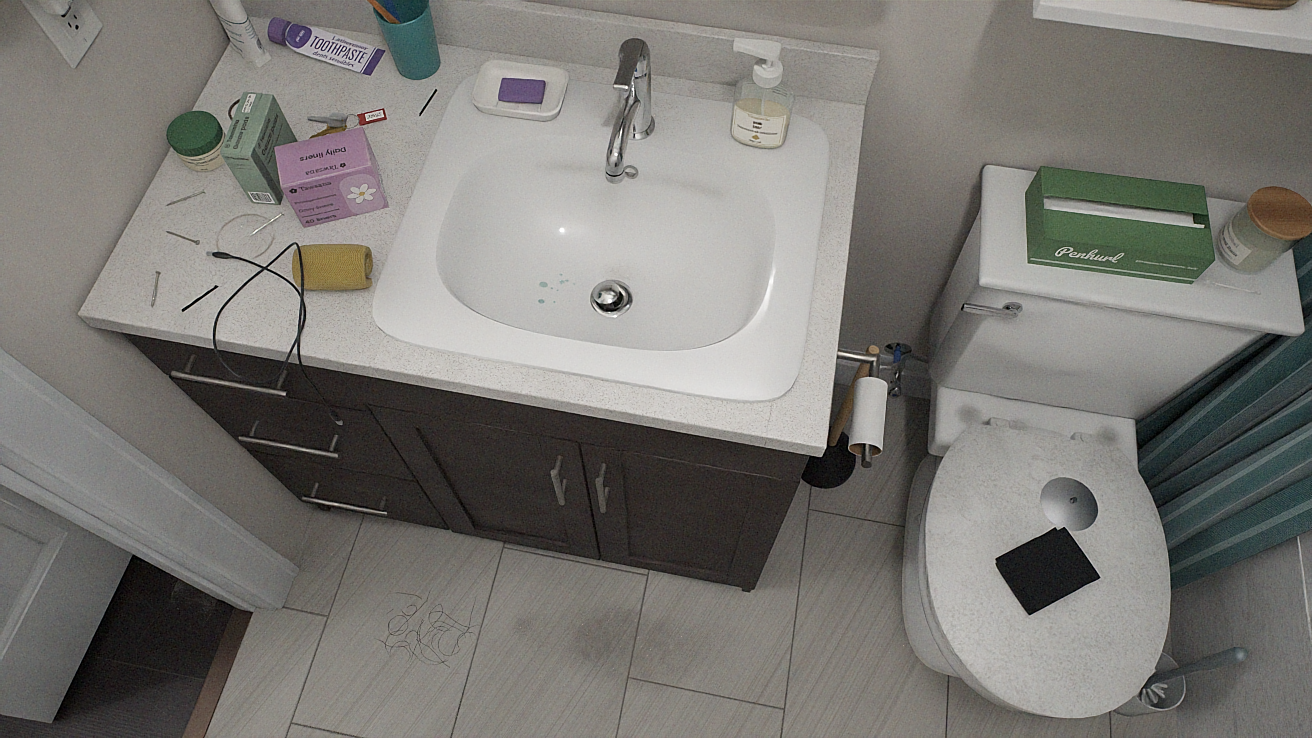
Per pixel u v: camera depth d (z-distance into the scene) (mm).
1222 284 1230
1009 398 1568
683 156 1208
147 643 1761
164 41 1190
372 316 1103
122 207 1166
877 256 1603
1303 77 1115
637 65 1103
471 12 1245
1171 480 1615
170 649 1756
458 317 1088
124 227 1176
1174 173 1295
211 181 1196
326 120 1238
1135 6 867
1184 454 1564
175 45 1213
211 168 1199
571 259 1300
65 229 1076
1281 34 850
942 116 1284
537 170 1260
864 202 1481
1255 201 1183
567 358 1063
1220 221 1284
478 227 1235
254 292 1118
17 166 991
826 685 1728
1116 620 1348
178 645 1760
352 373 1140
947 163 1365
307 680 1731
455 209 1174
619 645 1761
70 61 1033
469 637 1768
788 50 1197
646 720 1699
